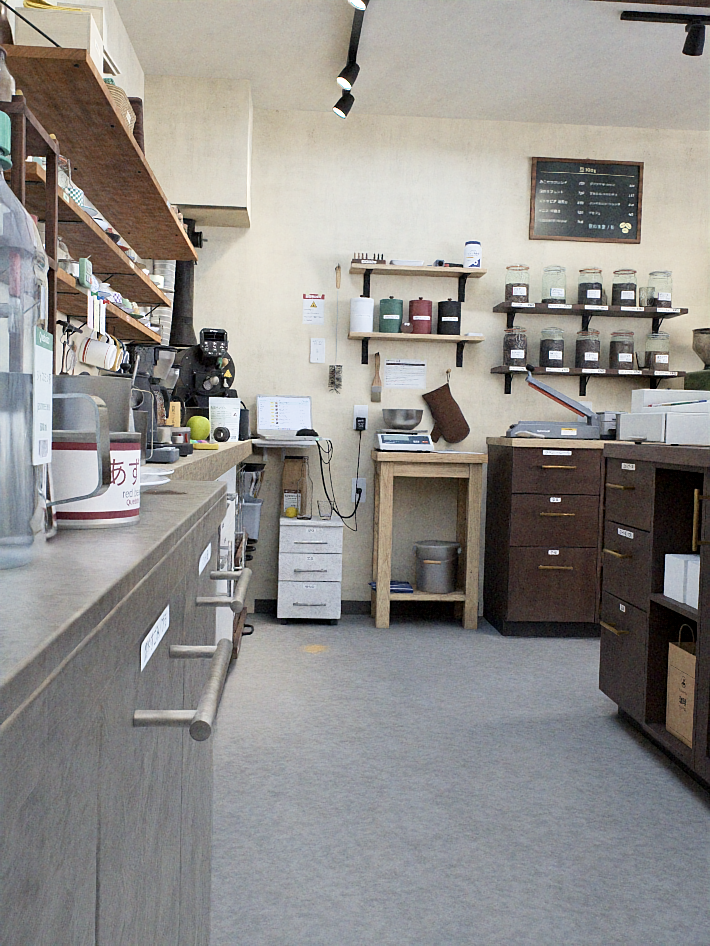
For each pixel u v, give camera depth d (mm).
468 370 4525
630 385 4584
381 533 4220
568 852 2024
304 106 4350
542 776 2468
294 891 1822
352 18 3401
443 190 4475
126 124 2269
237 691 3178
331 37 3572
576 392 4567
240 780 2384
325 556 4230
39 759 272
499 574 4238
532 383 4240
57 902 340
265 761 2523
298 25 3473
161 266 4081
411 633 4153
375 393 4483
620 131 4521
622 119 4412
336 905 1773
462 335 4345
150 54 3784
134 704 505
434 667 3570
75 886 369
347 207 4447
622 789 2392
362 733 2776
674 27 3404
